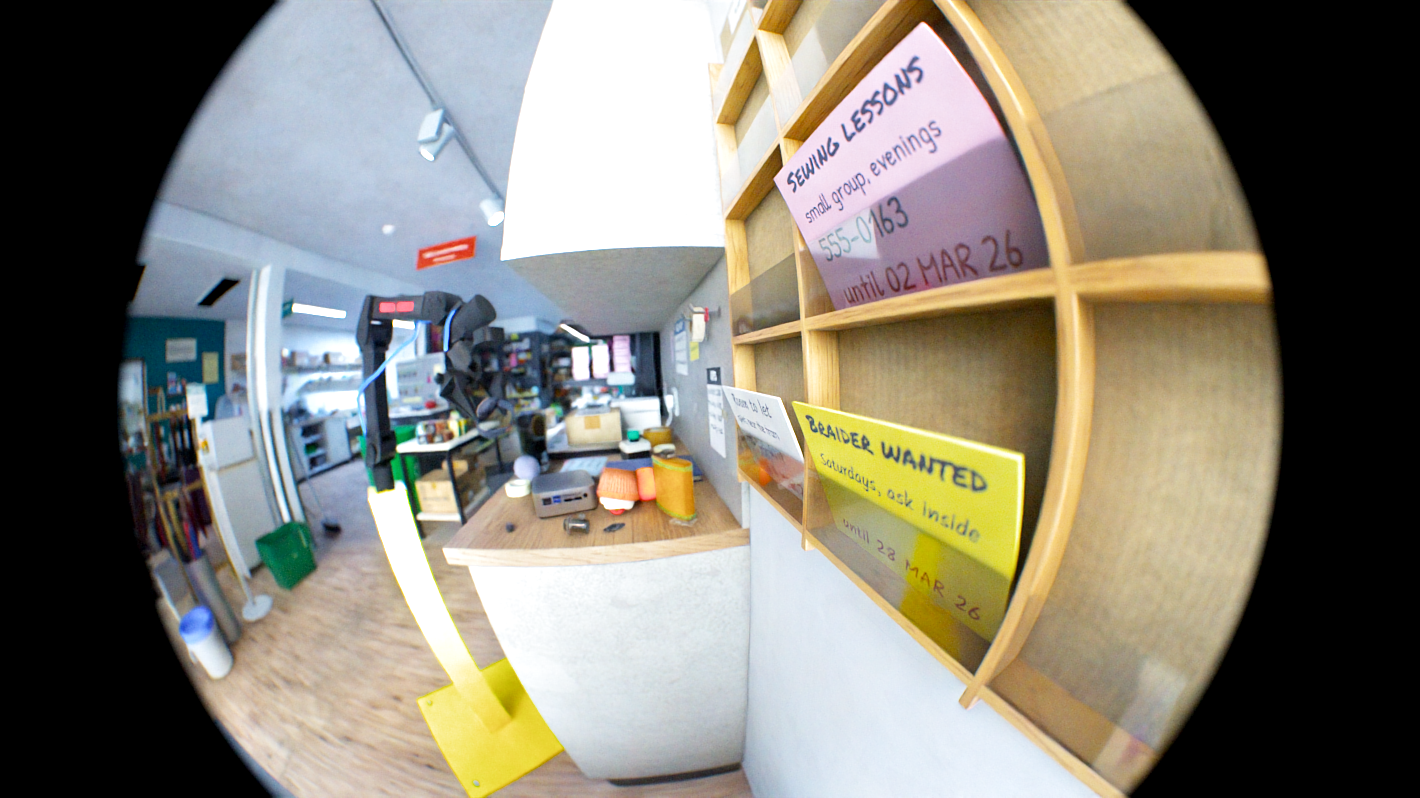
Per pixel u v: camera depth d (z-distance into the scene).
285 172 0.485
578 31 0.327
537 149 0.356
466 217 1.967
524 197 0.363
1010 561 0.072
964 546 0.096
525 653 0.424
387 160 0.972
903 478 0.124
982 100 0.053
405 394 3.442
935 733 0.105
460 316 0.498
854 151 0.121
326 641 0.615
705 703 0.507
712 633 0.486
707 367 0.622
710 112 0.398
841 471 0.181
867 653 0.195
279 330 1.093
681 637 0.475
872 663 0.187
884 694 0.165
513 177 0.355
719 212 0.419
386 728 0.409
